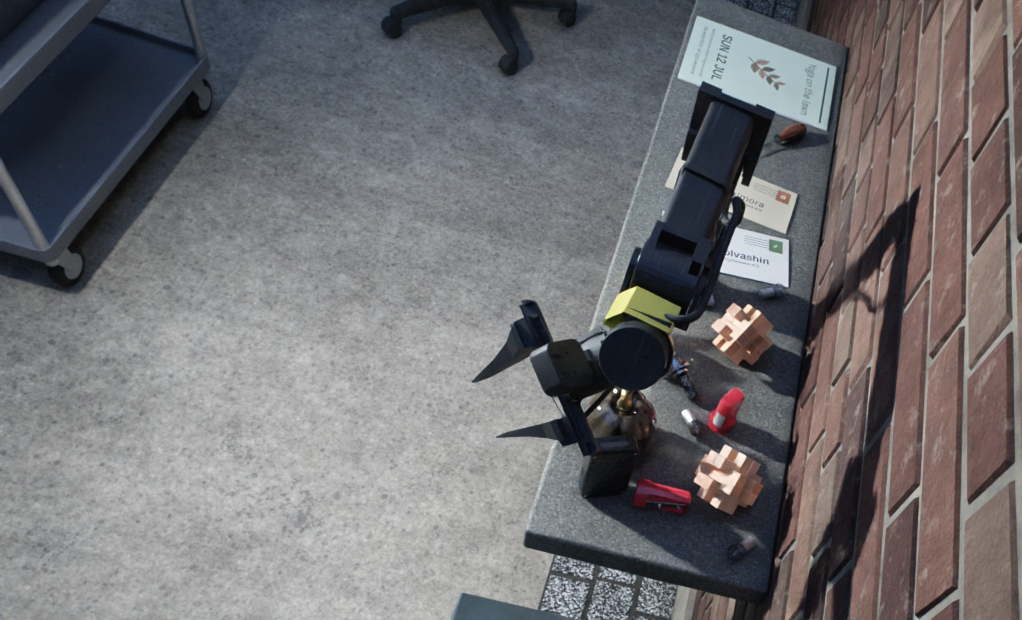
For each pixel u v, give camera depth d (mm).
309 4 2704
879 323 1000
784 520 1207
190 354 2048
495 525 2064
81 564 1768
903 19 1376
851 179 1419
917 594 671
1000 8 876
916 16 1265
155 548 1823
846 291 1222
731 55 1709
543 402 2263
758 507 1233
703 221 877
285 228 2290
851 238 1287
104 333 2013
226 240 2222
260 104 2462
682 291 846
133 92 2173
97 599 1746
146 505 1859
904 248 999
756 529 1215
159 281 2114
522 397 2252
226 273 2177
